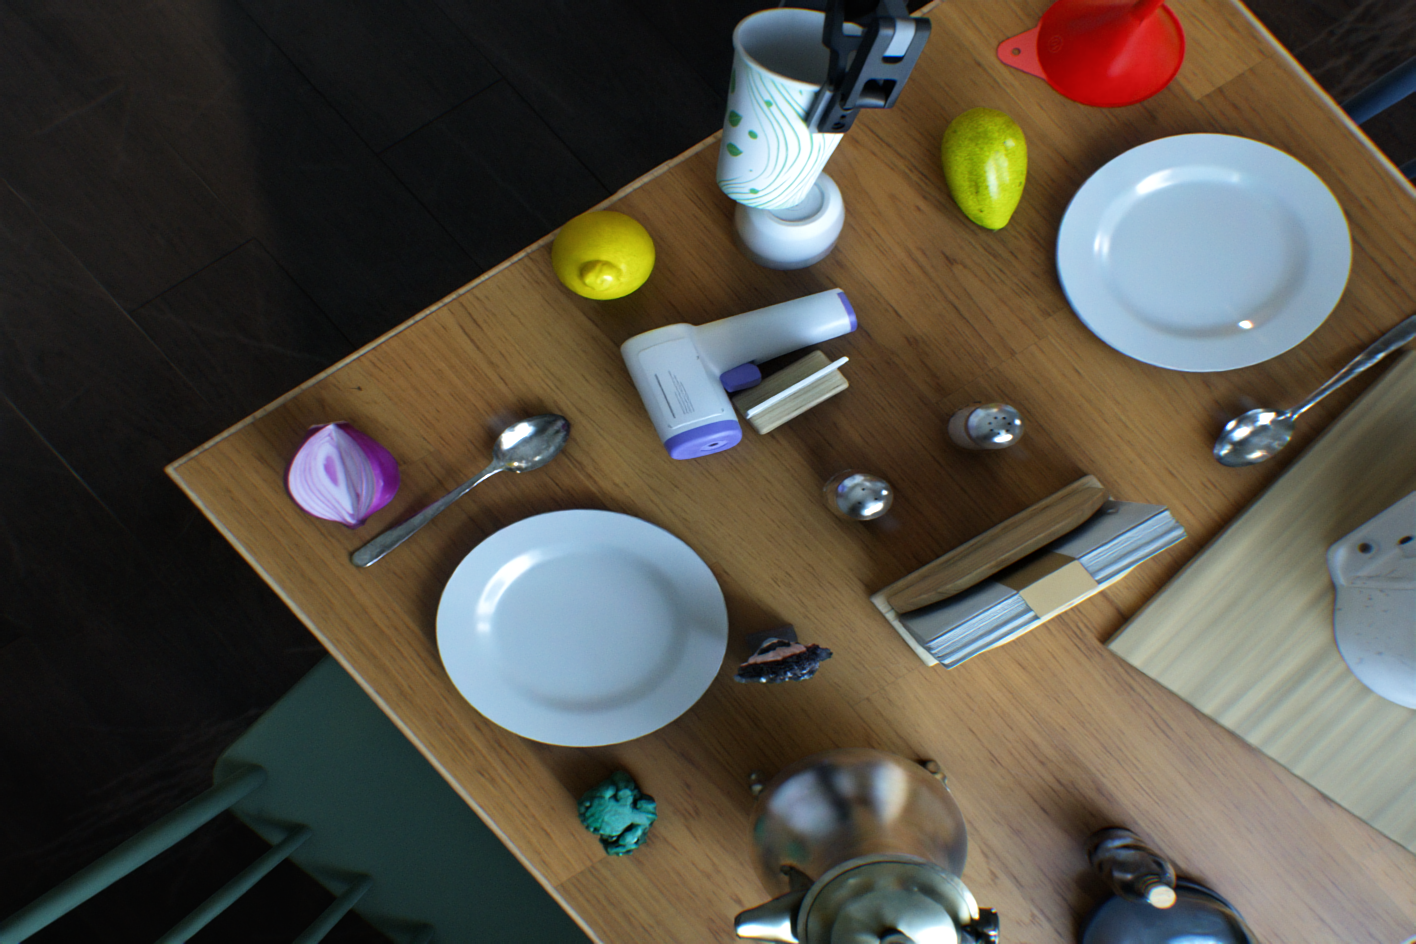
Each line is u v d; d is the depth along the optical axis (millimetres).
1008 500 895
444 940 1182
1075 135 896
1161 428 894
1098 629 893
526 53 1645
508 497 899
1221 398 893
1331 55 1632
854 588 896
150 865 1643
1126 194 882
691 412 836
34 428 1650
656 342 855
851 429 897
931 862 675
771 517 897
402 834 1184
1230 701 882
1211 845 891
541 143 1644
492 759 898
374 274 1646
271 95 1649
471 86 1646
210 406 1647
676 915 895
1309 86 894
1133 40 842
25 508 1649
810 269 898
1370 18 1632
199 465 902
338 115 1648
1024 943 892
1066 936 892
